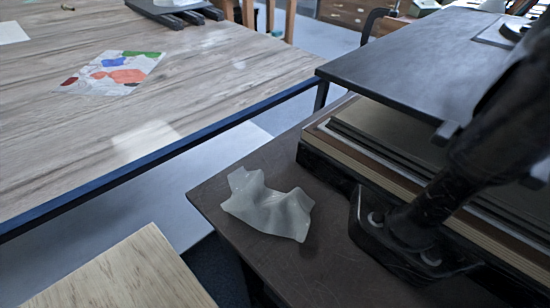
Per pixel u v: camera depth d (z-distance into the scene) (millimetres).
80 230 892
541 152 154
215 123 577
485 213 278
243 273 573
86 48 851
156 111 598
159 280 315
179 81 706
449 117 236
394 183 319
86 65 758
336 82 295
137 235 358
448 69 284
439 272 266
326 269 313
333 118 370
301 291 294
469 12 467
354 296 292
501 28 339
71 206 454
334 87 2136
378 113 374
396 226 281
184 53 846
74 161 472
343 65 306
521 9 625
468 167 186
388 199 330
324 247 334
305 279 304
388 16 776
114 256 335
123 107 605
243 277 603
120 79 703
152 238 355
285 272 309
